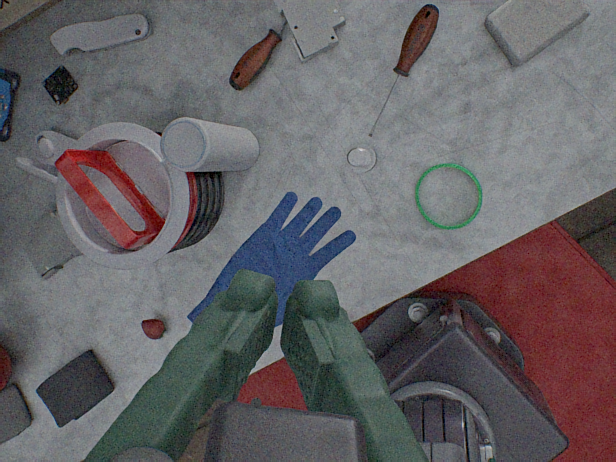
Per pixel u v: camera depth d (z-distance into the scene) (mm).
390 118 665
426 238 666
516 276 808
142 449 152
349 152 612
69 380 747
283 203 695
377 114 667
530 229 642
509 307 813
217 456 113
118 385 760
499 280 813
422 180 662
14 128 764
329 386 198
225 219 714
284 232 698
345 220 683
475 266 818
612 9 610
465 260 659
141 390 174
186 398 174
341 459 117
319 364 195
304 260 695
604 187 624
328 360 197
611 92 616
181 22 707
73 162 565
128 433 159
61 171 568
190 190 624
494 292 815
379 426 176
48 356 778
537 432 607
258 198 703
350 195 680
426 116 656
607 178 623
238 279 218
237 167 655
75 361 745
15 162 708
